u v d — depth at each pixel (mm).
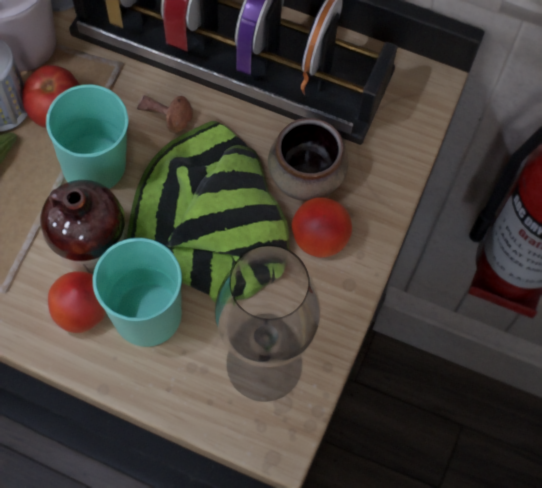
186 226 918
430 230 1435
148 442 1385
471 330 1662
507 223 1092
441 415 1771
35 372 892
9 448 1758
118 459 1628
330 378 883
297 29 989
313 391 878
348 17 1040
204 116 1012
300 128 963
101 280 849
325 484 1717
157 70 1039
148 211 959
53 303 876
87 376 887
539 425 1757
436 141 995
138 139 1001
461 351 1751
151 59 1028
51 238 864
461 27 988
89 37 1044
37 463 1739
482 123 1139
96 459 1629
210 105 1018
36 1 943
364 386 1800
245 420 867
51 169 984
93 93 922
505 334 1640
